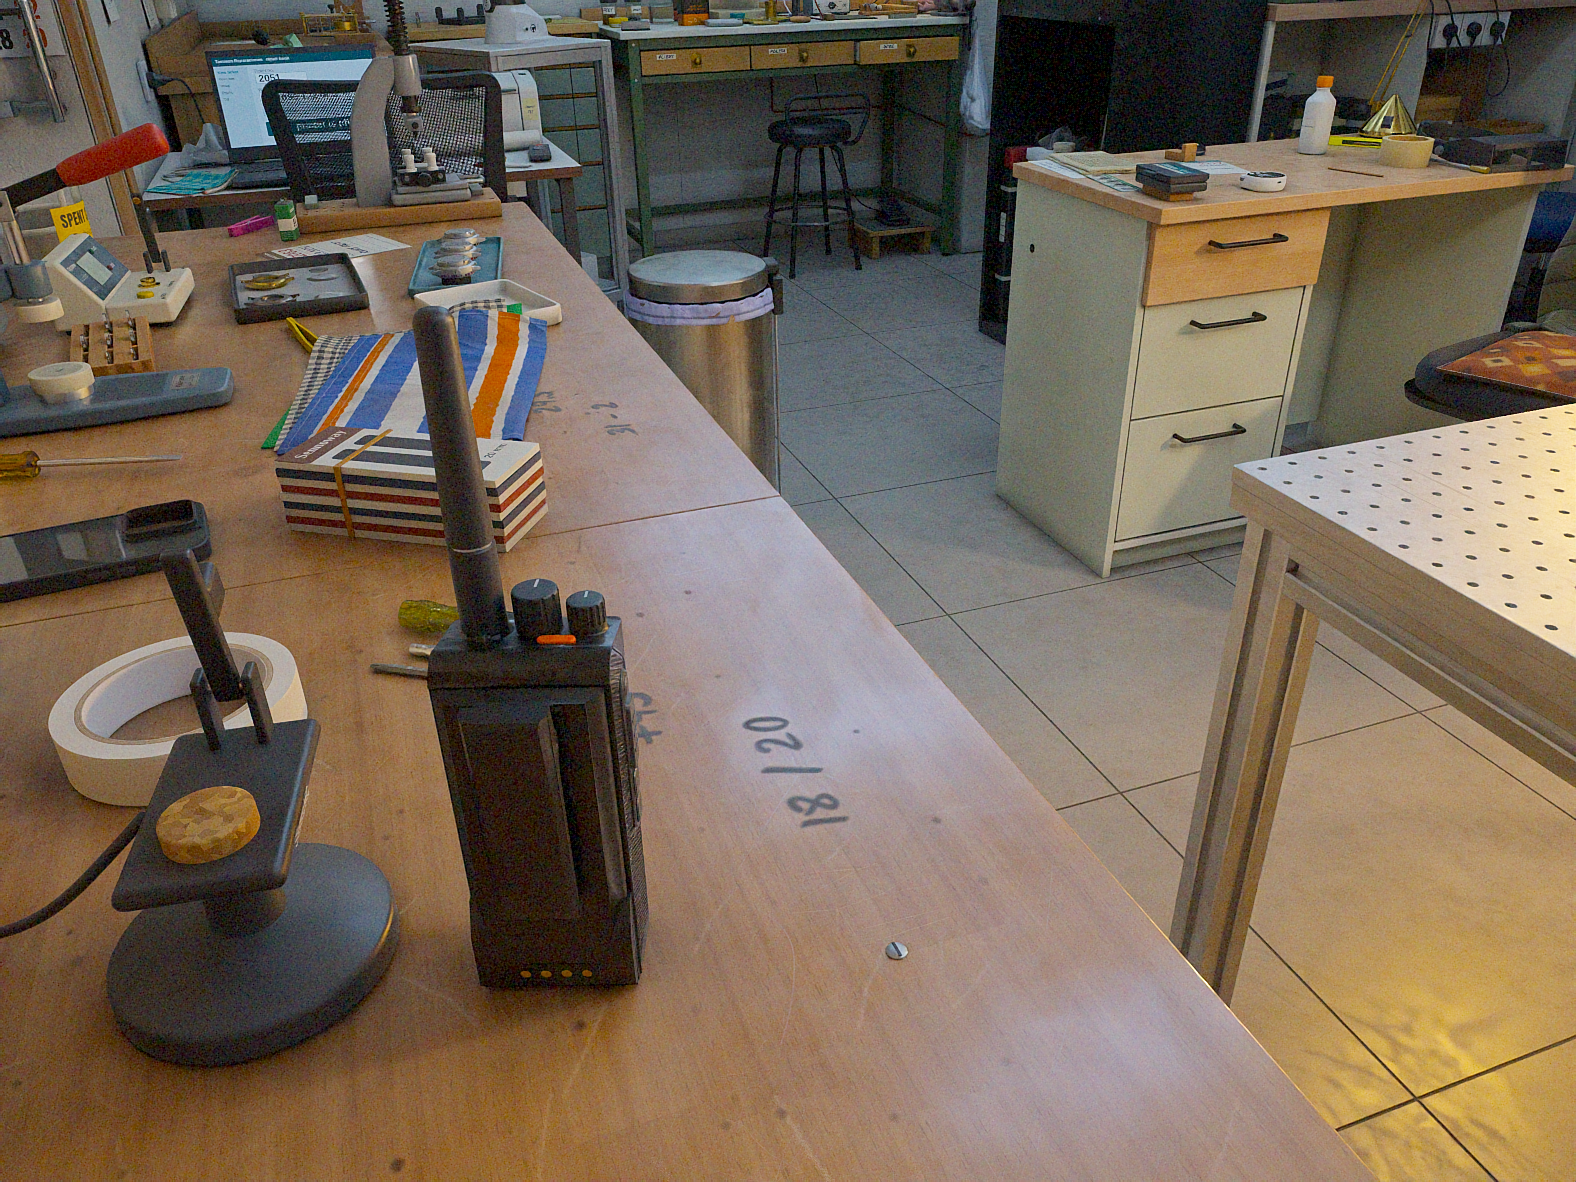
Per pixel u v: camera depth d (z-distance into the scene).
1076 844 0.473
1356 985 1.515
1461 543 0.706
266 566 0.698
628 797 0.392
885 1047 0.389
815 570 0.680
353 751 0.537
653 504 0.763
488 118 2.454
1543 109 3.661
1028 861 0.465
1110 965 0.418
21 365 1.043
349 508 0.719
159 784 0.412
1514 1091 1.374
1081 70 3.686
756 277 2.096
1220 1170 0.348
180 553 0.385
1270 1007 1.487
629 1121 0.366
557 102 4.332
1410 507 0.751
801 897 0.450
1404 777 1.880
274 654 0.562
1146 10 3.004
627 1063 0.385
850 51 4.408
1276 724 0.880
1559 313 2.368
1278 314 2.316
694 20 4.295
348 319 1.151
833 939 0.431
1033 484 2.671
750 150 5.119
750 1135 0.361
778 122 4.583
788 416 3.334
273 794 0.405
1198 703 2.070
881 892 0.452
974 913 0.441
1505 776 1.878
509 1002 0.408
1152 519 2.448
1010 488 2.776
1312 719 2.022
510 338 1.058
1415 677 0.711
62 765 0.531
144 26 3.037
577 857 0.379
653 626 0.629
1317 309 2.904
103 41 2.412
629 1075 0.381
